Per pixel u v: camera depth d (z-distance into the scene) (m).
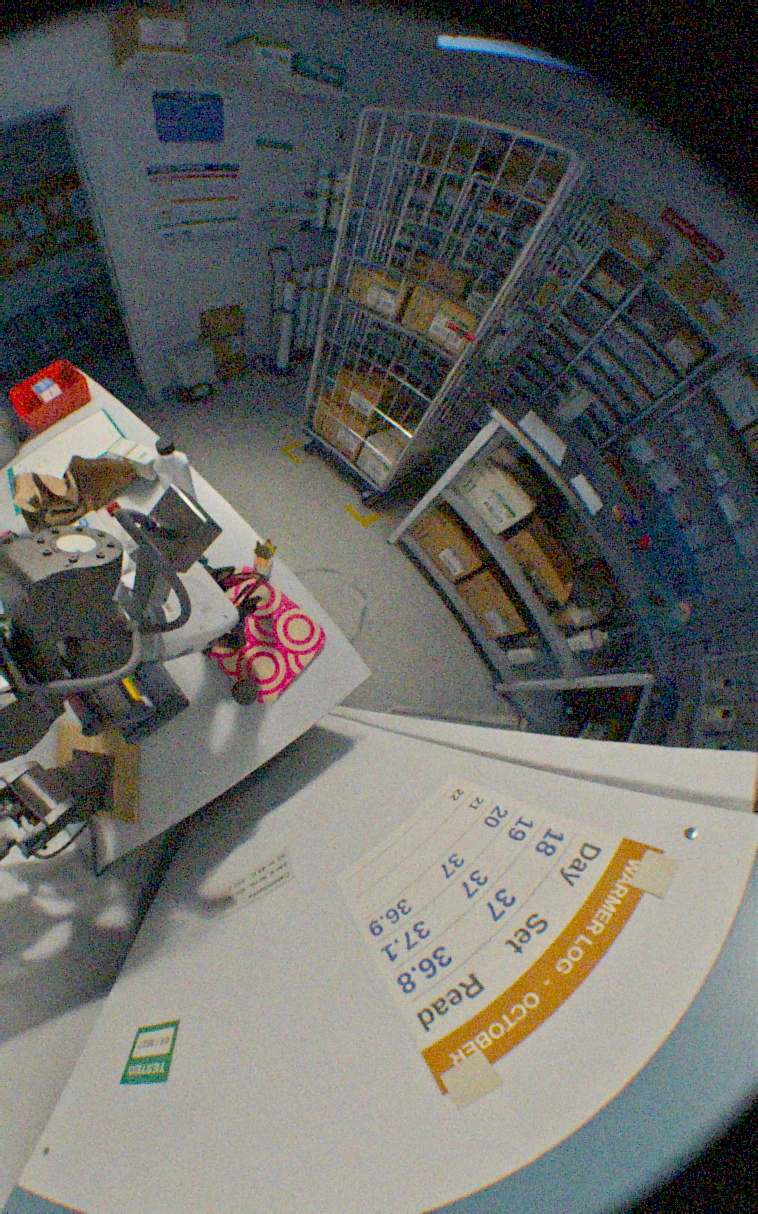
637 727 0.749
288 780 0.529
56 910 0.240
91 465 0.391
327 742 0.579
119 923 0.305
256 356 1.563
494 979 0.053
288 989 0.116
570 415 0.491
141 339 1.063
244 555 0.428
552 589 0.702
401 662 1.317
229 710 0.391
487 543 0.870
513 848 0.113
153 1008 0.130
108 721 0.212
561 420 0.531
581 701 1.128
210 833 0.513
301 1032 0.078
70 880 0.301
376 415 1.007
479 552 1.007
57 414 0.472
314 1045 0.066
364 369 0.878
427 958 0.089
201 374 1.372
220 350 1.378
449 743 0.279
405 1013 0.064
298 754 0.639
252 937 0.188
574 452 0.490
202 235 0.518
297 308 1.260
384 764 0.341
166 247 0.537
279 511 1.439
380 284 0.426
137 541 0.111
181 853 0.493
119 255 0.484
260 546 0.347
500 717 0.262
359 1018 0.074
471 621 1.214
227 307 1.082
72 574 0.114
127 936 0.294
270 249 0.675
